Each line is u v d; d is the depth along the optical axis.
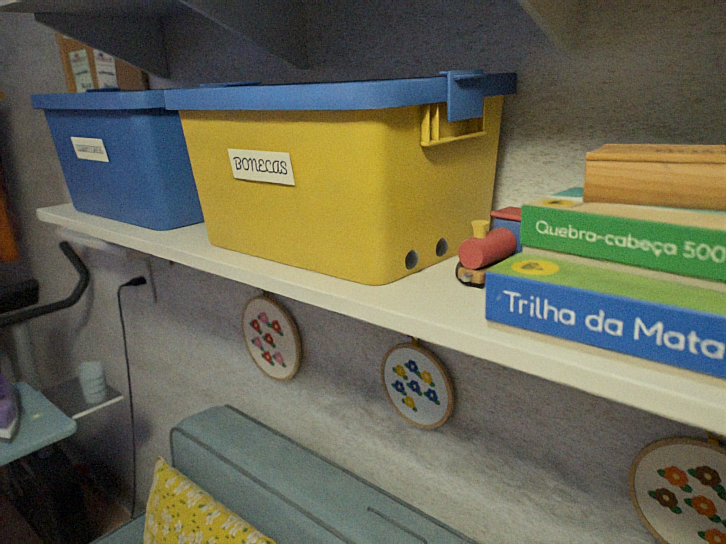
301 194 0.641
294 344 1.184
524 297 0.468
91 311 1.930
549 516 0.883
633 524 0.792
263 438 1.217
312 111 0.587
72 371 2.226
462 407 0.942
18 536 2.229
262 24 0.886
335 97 0.542
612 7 0.640
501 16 0.725
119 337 1.831
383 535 0.941
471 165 0.683
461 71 0.593
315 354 1.170
